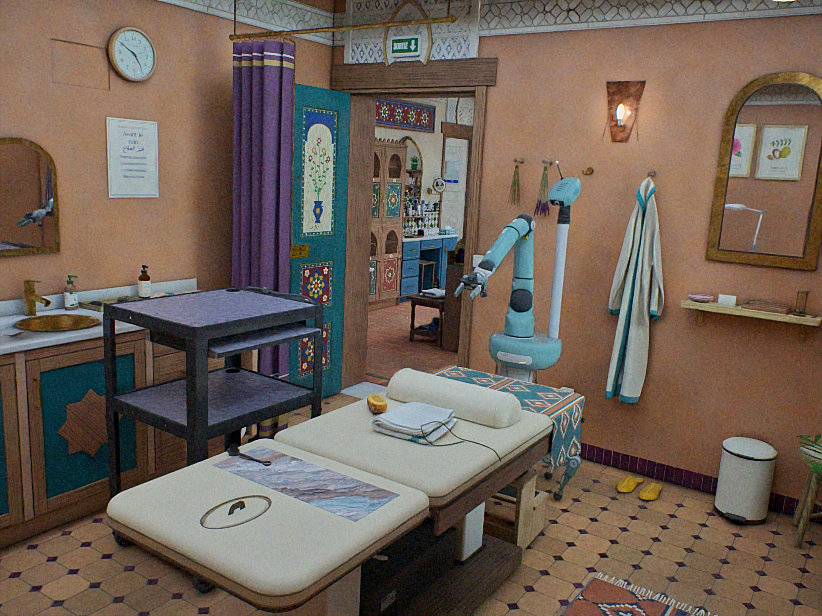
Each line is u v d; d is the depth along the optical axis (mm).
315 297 4866
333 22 4842
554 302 3573
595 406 4160
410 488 2100
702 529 3459
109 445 2921
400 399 2868
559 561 3106
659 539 3341
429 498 2123
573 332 4174
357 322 5372
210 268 4283
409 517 1978
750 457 3451
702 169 3661
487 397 2684
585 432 4217
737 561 3181
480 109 4291
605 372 4098
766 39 3422
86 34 3434
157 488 2017
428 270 9595
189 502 1944
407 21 3277
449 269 6515
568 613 2728
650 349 3935
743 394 3696
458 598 2628
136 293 3863
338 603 2170
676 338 3848
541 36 4042
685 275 3778
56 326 3345
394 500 2017
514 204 4275
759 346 3622
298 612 2197
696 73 3615
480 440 2503
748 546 3319
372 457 2309
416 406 2660
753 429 3692
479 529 2943
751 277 3600
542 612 2737
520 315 3564
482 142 4321
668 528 3451
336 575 1726
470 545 2894
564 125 4037
